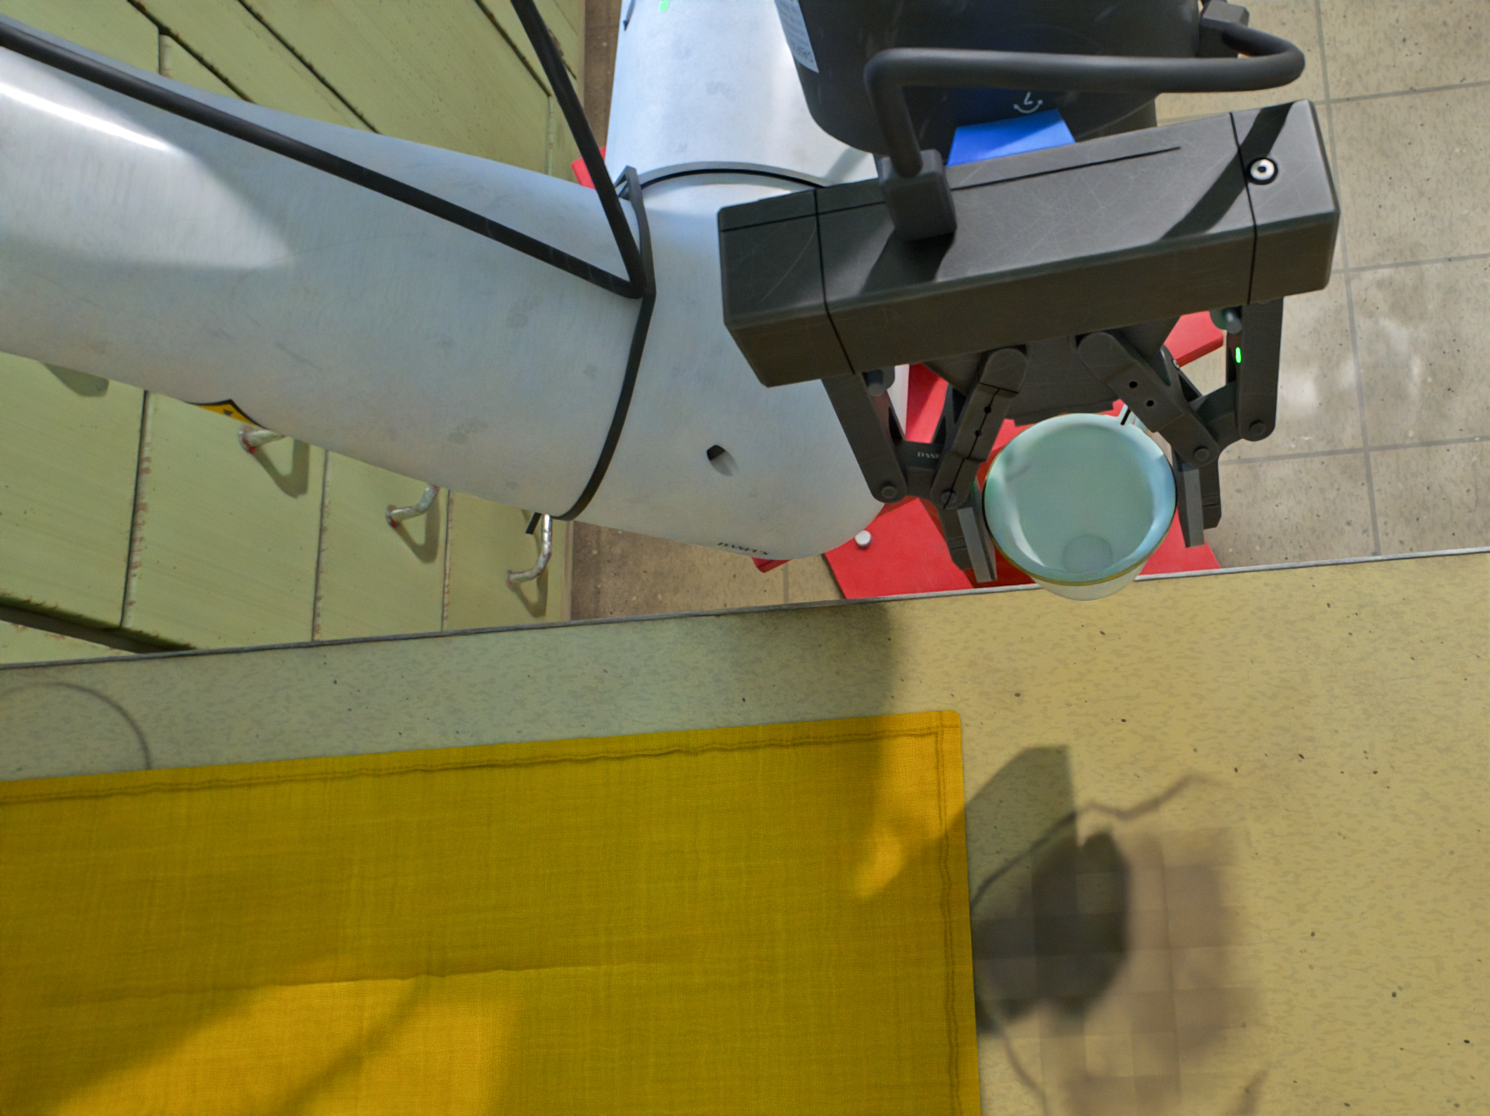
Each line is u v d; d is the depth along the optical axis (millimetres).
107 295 390
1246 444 1515
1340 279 1549
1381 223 1559
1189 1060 510
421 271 417
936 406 733
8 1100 553
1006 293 260
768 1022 529
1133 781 537
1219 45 316
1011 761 544
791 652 565
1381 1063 503
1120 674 548
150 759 583
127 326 397
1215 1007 514
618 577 1556
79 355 406
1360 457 1497
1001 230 259
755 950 536
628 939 542
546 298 435
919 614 563
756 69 497
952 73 221
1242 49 302
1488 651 535
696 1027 531
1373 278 1545
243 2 1012
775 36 502
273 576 965
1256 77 243
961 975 525
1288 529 1487
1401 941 513
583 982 540
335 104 1103
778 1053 526
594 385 447
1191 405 418
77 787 582
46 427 795
